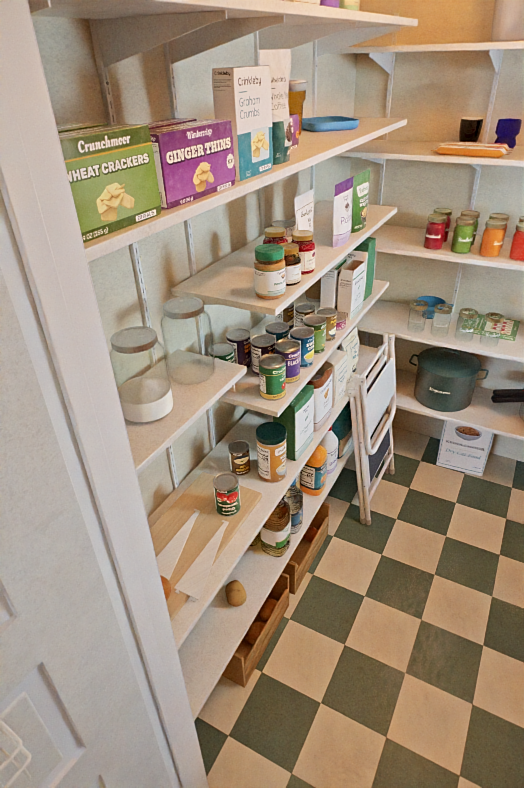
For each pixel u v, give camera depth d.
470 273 2.343
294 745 1.626
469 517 2.395
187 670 1.505
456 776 1.545
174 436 1.113
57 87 0.939
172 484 1.633
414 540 2.291
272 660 1.855
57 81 0.936
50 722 0.720
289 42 1.412
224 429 1.864
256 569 1.794
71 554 0.647
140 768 0.972
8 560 0.565
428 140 2.149
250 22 1.042
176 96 1.206
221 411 1.810
